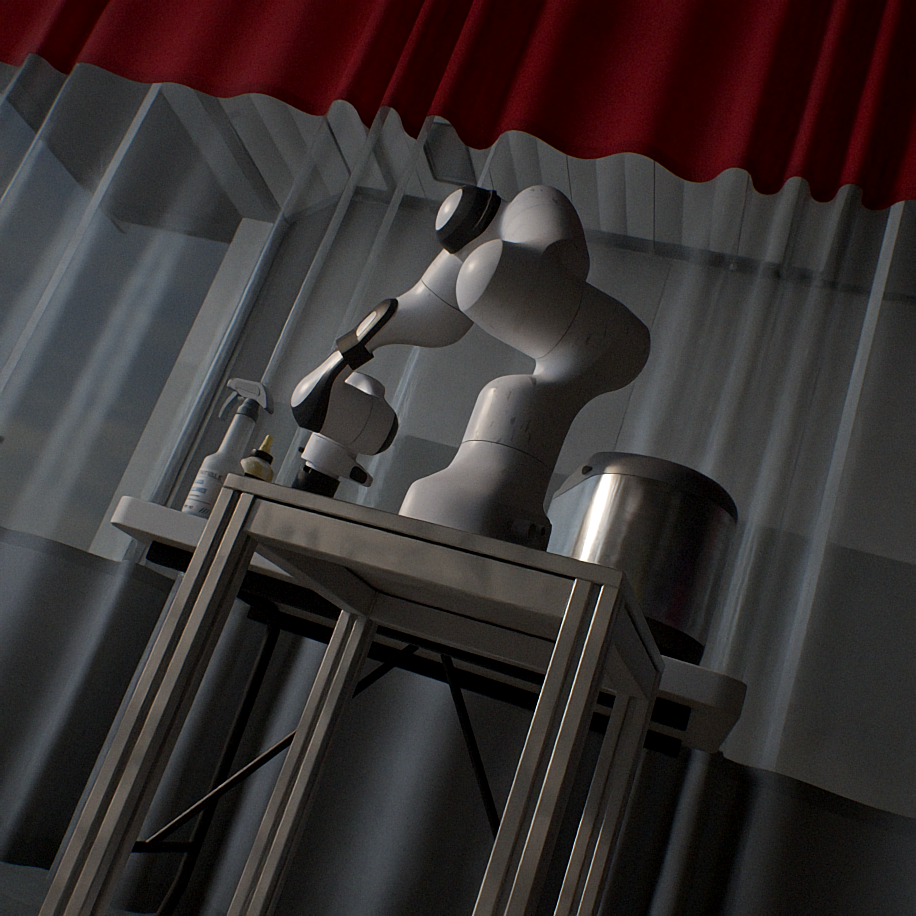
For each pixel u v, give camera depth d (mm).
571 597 844
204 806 1559
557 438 1108
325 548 929
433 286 1531
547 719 810
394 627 1270
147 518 1454
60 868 876
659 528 1362
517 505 1021
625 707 1139
